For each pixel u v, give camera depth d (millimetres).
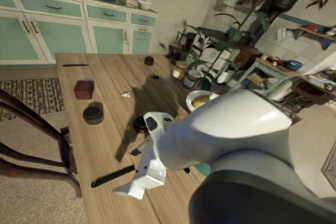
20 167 329
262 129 137
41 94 1333
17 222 707
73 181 604
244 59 1722
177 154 185
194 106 591
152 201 333
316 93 1710
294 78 1793
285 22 1712
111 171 358
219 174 112
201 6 2457
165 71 853
